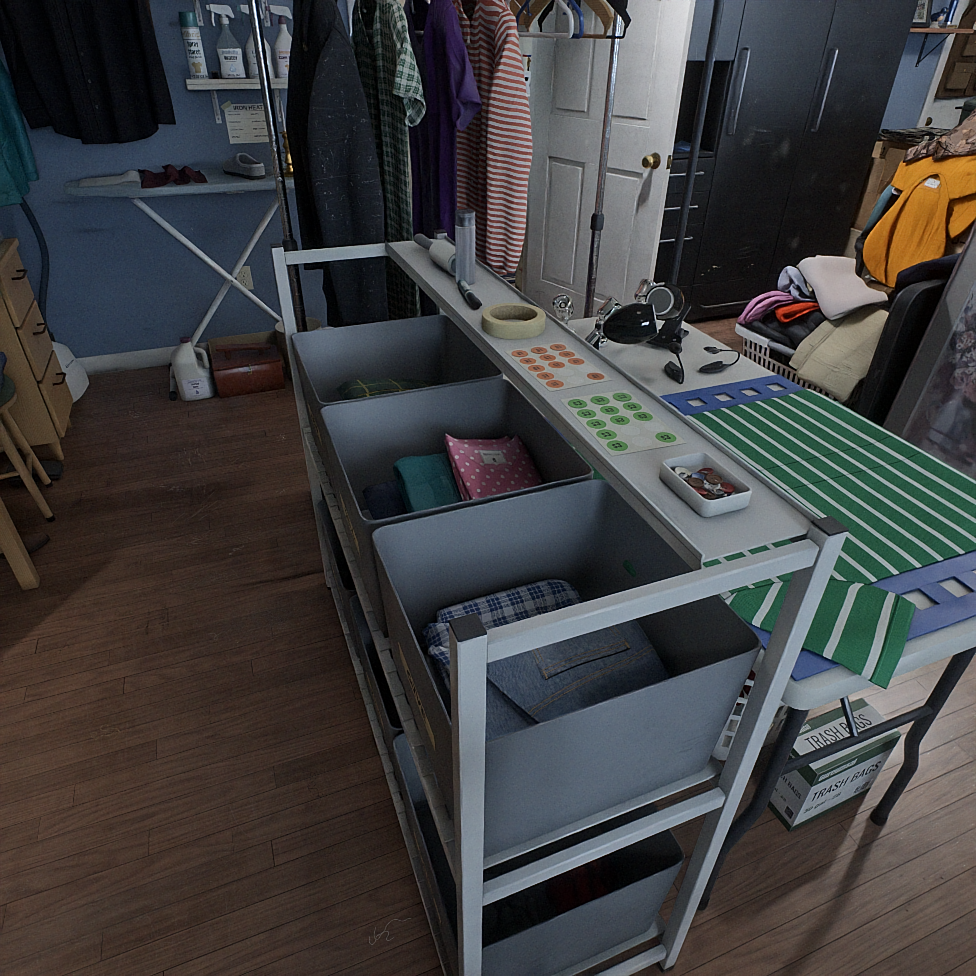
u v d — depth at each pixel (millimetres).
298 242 3266
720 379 1533
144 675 1743
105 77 2538
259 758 1549
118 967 1204
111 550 2154
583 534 1110
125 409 2941
